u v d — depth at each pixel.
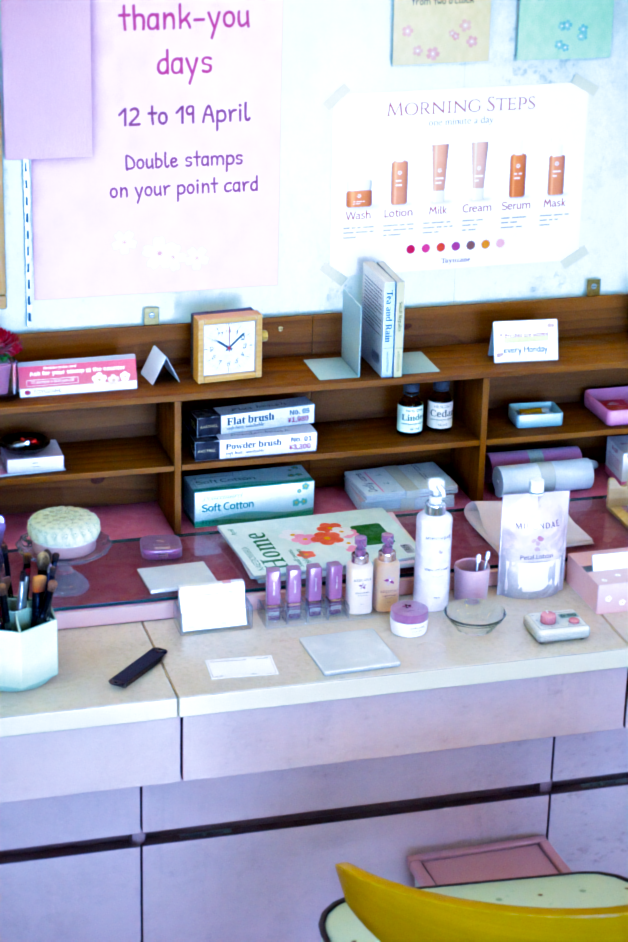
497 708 3.108
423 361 3.427
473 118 3.397
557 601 3.233
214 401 3.432
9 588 2.987
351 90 3.331
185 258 3.354
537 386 3.574
